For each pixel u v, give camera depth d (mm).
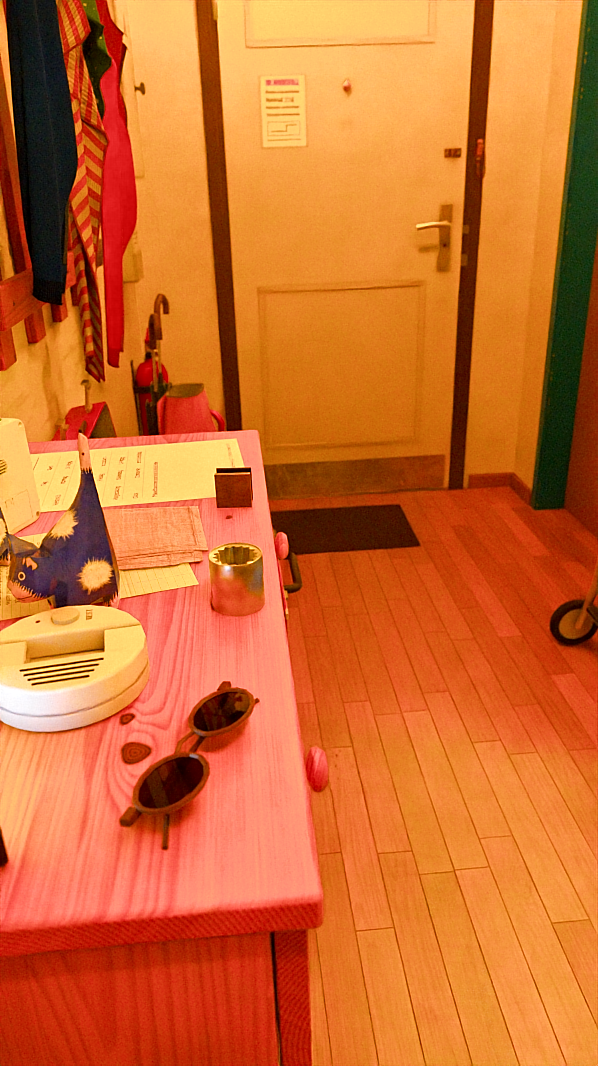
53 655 558
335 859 1526
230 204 2757
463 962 1318
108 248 1721
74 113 1306
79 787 456
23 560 583
